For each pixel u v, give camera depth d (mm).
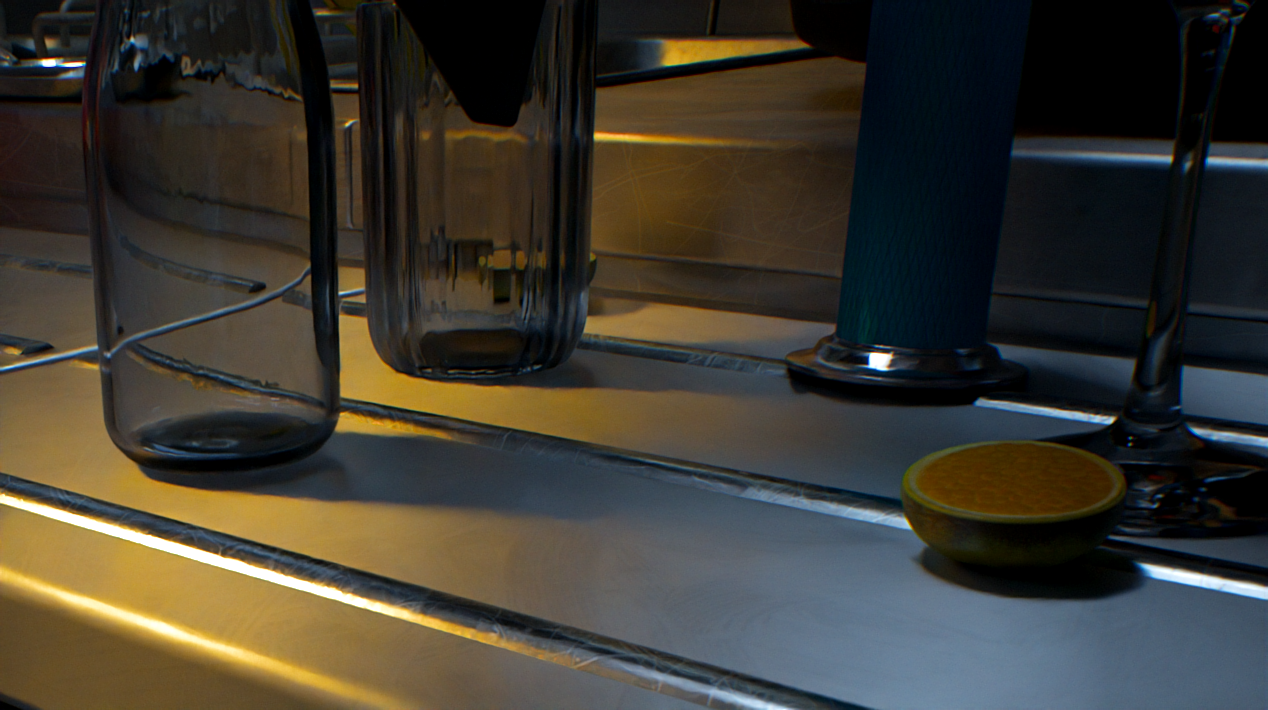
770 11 1109
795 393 489
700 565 361
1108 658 307
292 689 320
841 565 357
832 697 291
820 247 580
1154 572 343
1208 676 298
